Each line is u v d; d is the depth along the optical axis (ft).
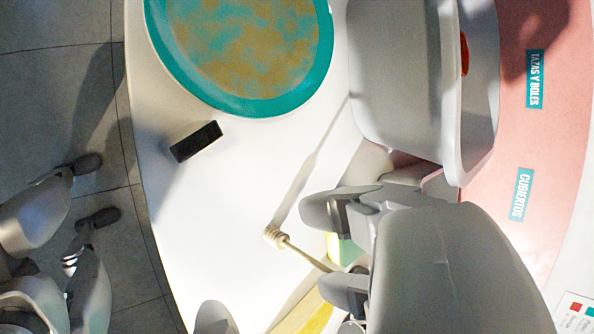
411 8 0.659
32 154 2.113
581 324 0.937
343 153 1.065
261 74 0.698
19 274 0.739
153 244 3.310
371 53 0.860
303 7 0.728
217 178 0.721
